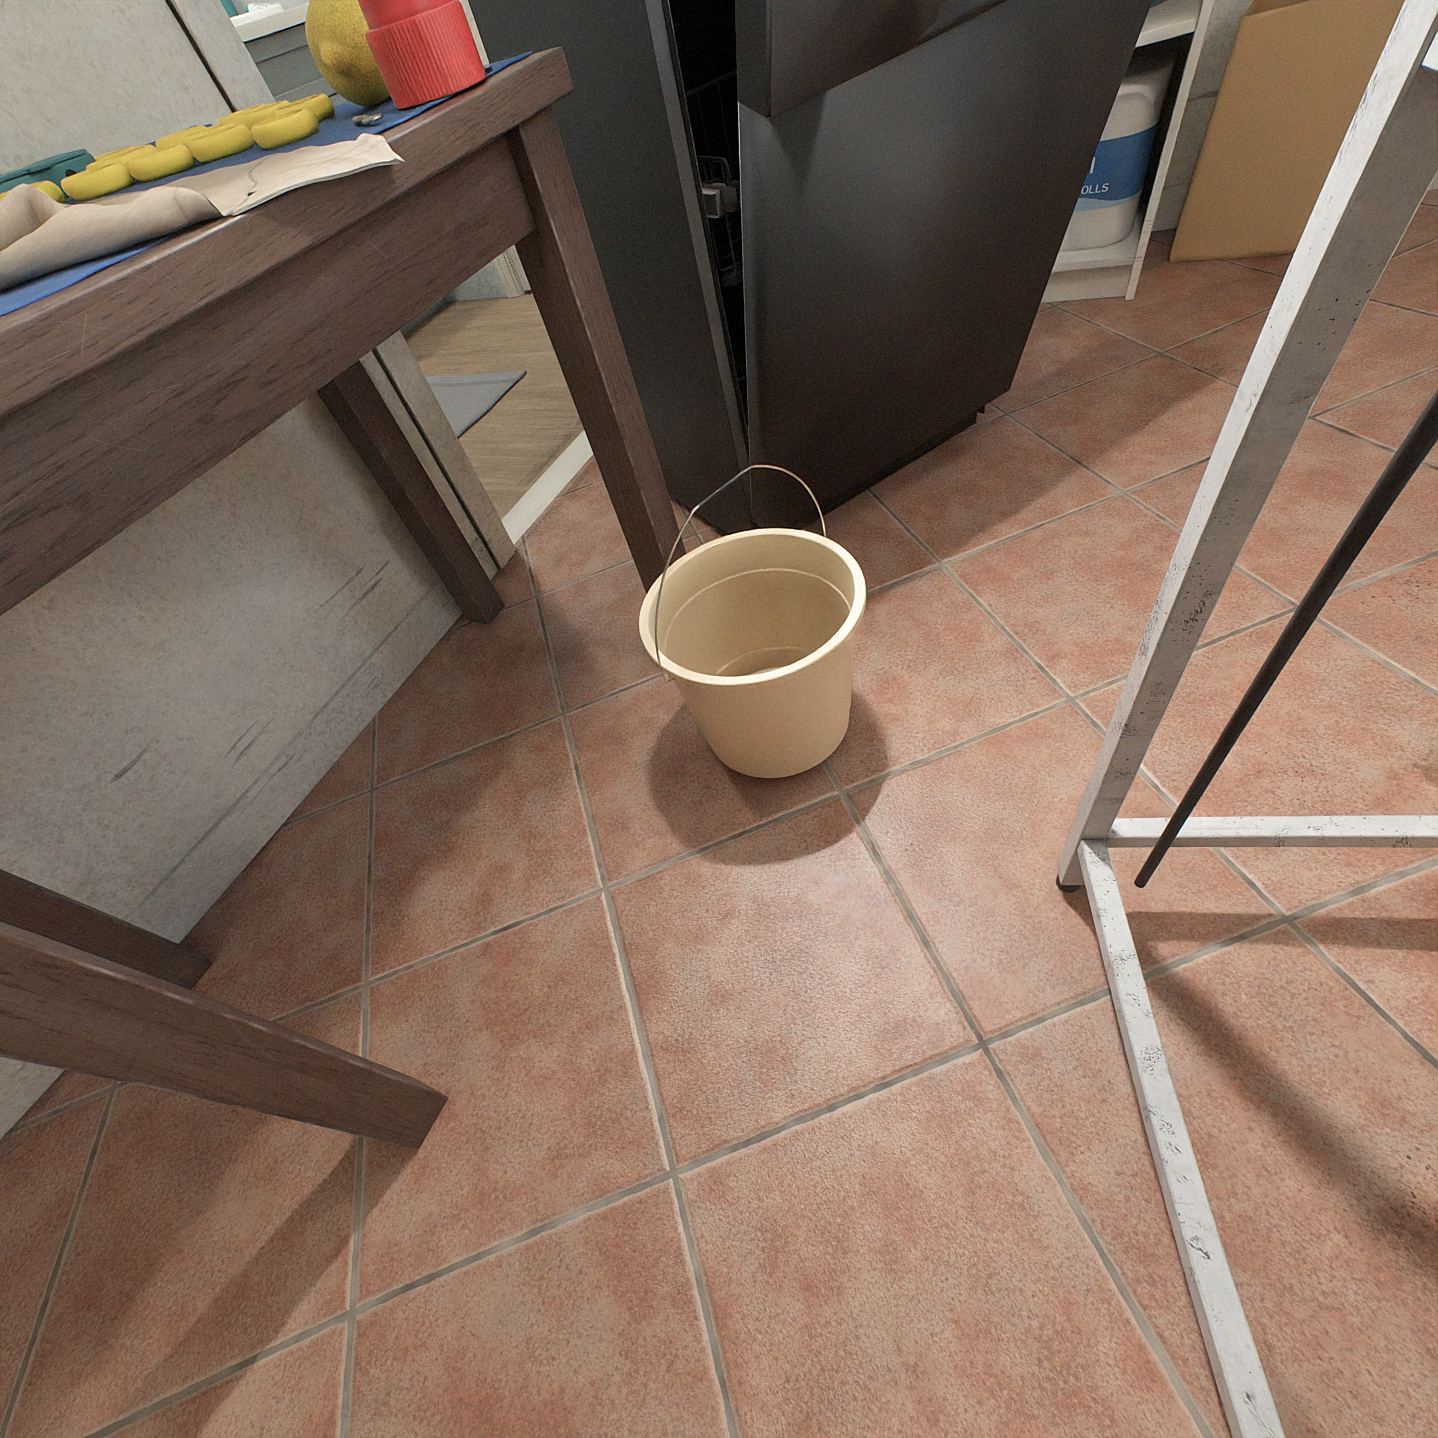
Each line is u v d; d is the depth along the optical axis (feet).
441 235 1.987
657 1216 2.279
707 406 3.682
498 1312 2.218
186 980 3.236
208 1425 2.227
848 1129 2.312
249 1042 1.873
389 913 3.289
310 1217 2.523
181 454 1.522
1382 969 2.269
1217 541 1.369
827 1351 1.987
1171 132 4.588
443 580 4.345
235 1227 2.563
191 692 3.315
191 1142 2.804
